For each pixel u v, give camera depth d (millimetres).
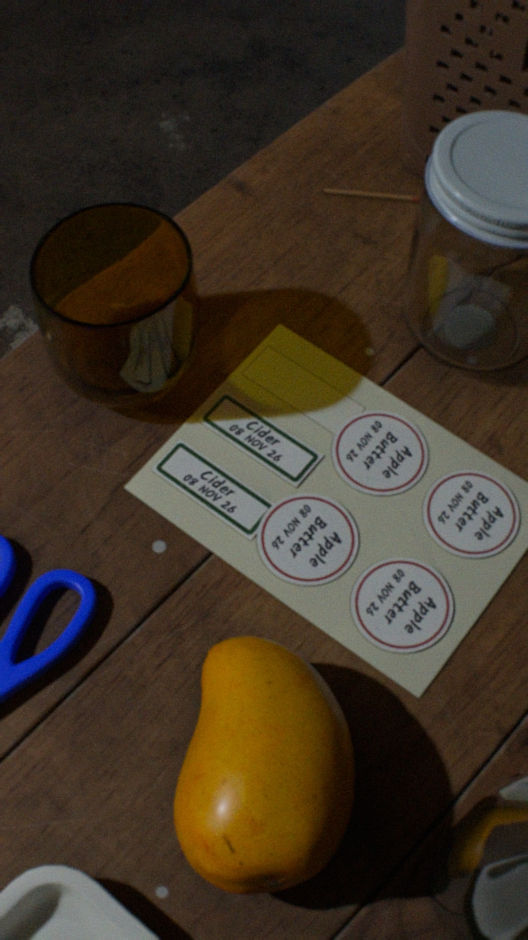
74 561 518
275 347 575
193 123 1712
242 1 1877
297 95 1746
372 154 646
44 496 535
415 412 557
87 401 561
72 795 465
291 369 569
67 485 538
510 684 490
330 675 492
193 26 1839
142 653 497
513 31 484
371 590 510
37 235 1598
